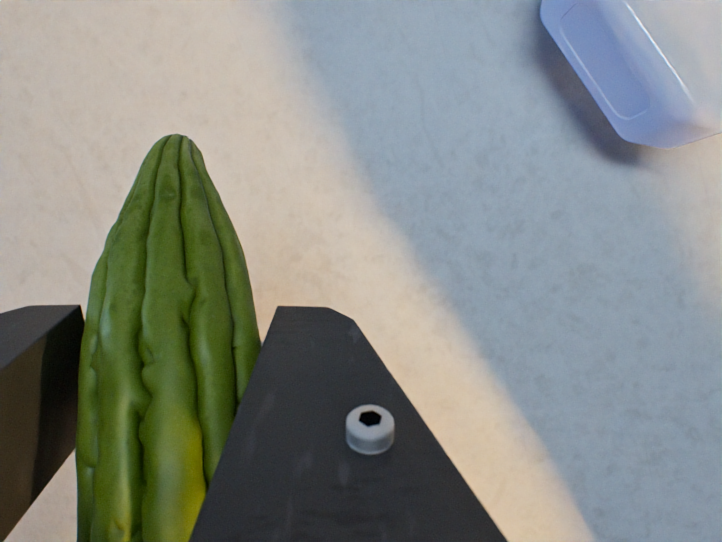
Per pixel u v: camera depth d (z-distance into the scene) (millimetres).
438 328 201
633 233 187
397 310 202
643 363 193
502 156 189
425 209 195
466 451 206
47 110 209
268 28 193
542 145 187
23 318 90
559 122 185
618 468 199
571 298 193
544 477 204
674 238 185
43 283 219
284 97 196
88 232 214
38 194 214
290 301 207
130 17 199
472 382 202
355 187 197
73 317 93
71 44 204
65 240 215
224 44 196
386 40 189
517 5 181
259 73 196
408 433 62
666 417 194
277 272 206
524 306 195
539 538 207
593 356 195
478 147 190
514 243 193
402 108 191
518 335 197
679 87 133
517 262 194
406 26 187
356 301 203
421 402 206
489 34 184
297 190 200
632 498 200
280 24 192
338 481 55
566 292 193
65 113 208
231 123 200
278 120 197
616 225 187
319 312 92
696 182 182
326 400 68
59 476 232
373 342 205
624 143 183
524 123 186
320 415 65
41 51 205
